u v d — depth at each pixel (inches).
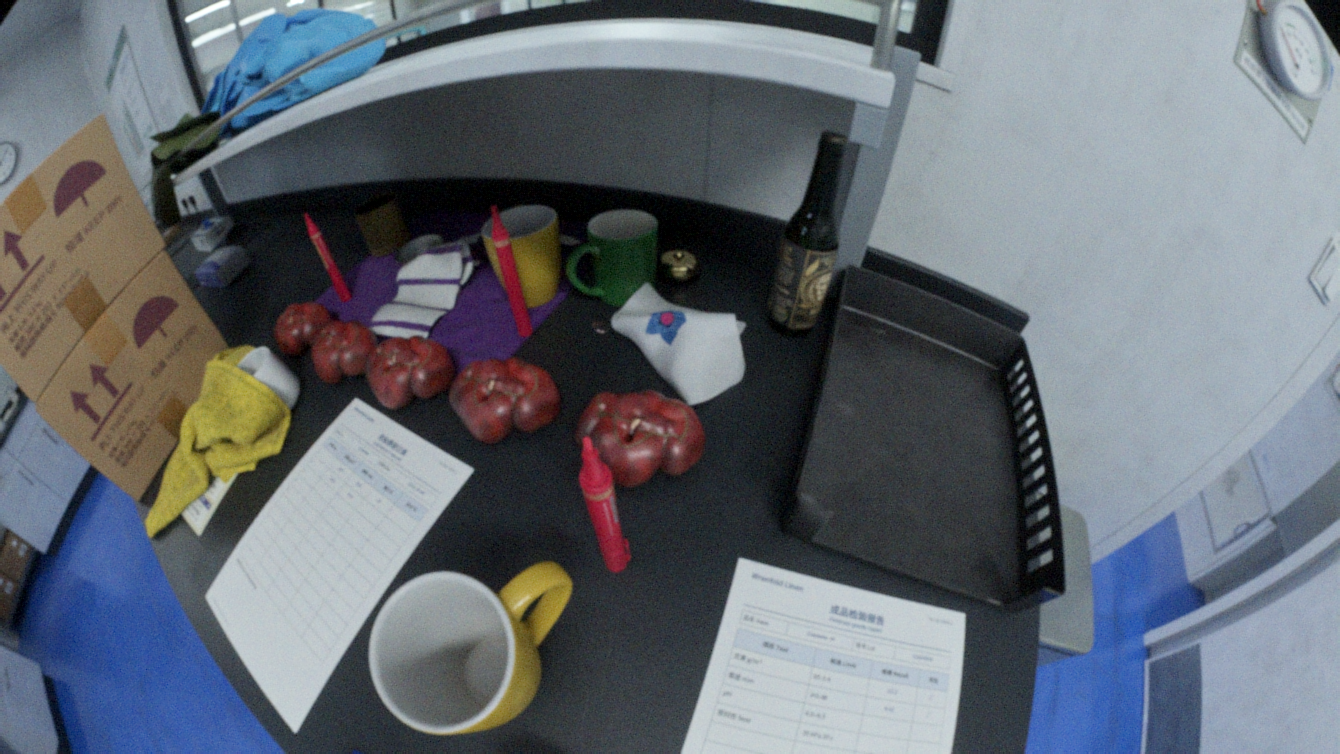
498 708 7.18
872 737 9.94
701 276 21.48
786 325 18.18
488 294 20.77
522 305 17.36
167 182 11.06
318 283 23.20
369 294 21.61
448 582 8.65
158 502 12.58
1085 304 15.44
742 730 10.31
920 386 17.24
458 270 20.12
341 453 15.24
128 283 9.83
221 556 12.25
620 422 13.55
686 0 14.04
